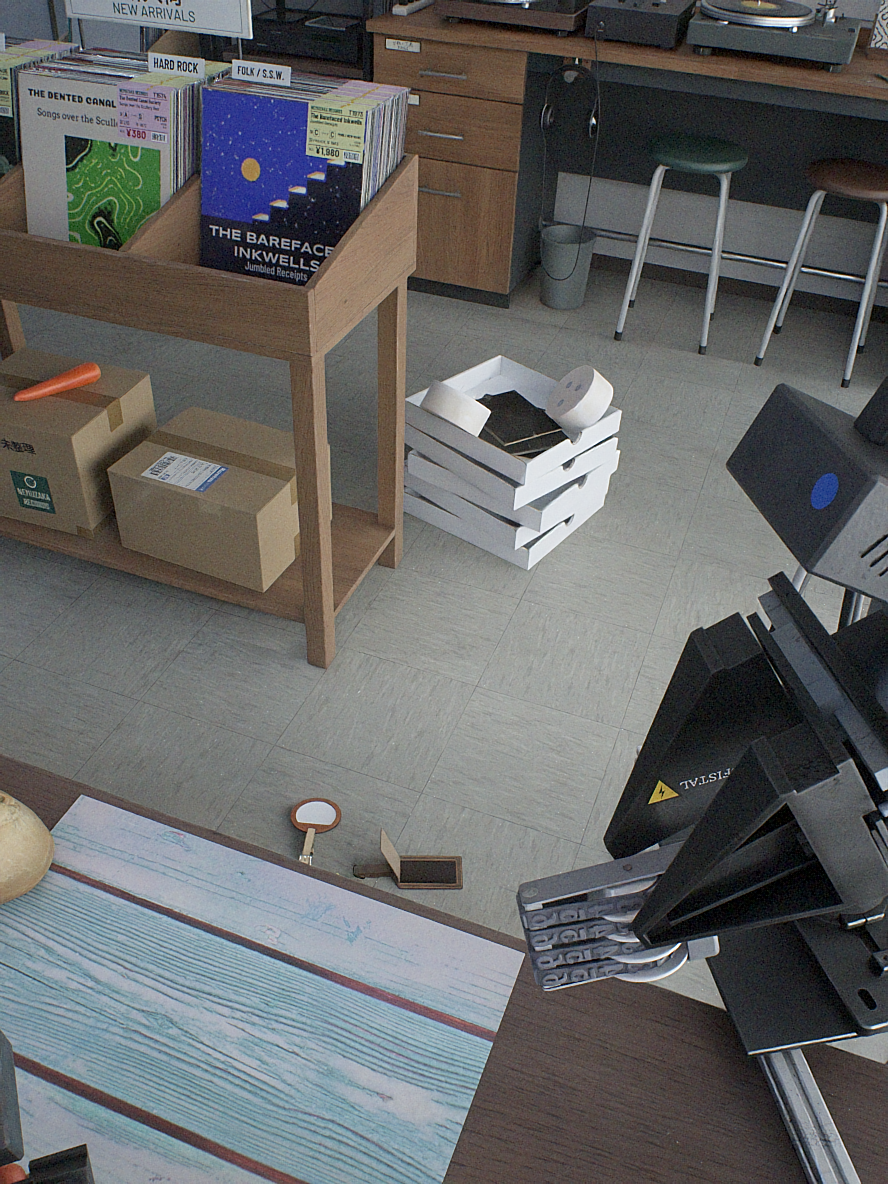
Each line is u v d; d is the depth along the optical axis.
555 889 0.389
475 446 2.345
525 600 2.346
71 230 1.909
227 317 1.684
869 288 3.031
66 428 2.123
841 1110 0.590
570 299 3.534
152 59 1.835
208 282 1.656
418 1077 0.595
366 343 3.306
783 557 2.512
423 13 3.183
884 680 0.329
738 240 3.613
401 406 2.164
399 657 2.184
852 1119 0.586
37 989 0.626
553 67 3.005
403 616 2.286
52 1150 0.555
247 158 1.792
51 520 2.270
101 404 2.201
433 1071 0.598
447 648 2.212
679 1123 0.582
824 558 0.276
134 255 1.688
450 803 1.890
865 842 0.327
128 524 2.194
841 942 0.635
